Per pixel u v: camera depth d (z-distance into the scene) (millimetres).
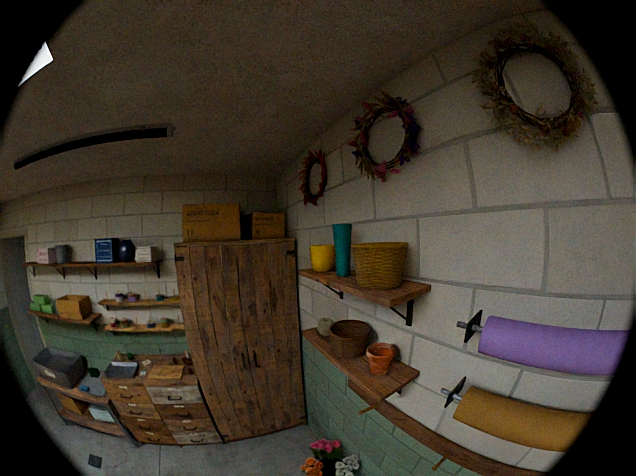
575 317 137
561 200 193
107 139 584
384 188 713
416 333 584
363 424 785
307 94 719
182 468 655
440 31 302
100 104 386
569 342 108
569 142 139
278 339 1400
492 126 326
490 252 377
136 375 927
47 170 488
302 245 1411
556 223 211
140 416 784
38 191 601
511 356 220
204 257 1182
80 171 802
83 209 1011
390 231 697
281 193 1803
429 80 458
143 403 838
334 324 801
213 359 1167
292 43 434
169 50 333
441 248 514
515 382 243
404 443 523
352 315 913
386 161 654
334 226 758
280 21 340
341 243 749
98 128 518
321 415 1241
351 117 848
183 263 1116
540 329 187
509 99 241
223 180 1687
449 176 474
